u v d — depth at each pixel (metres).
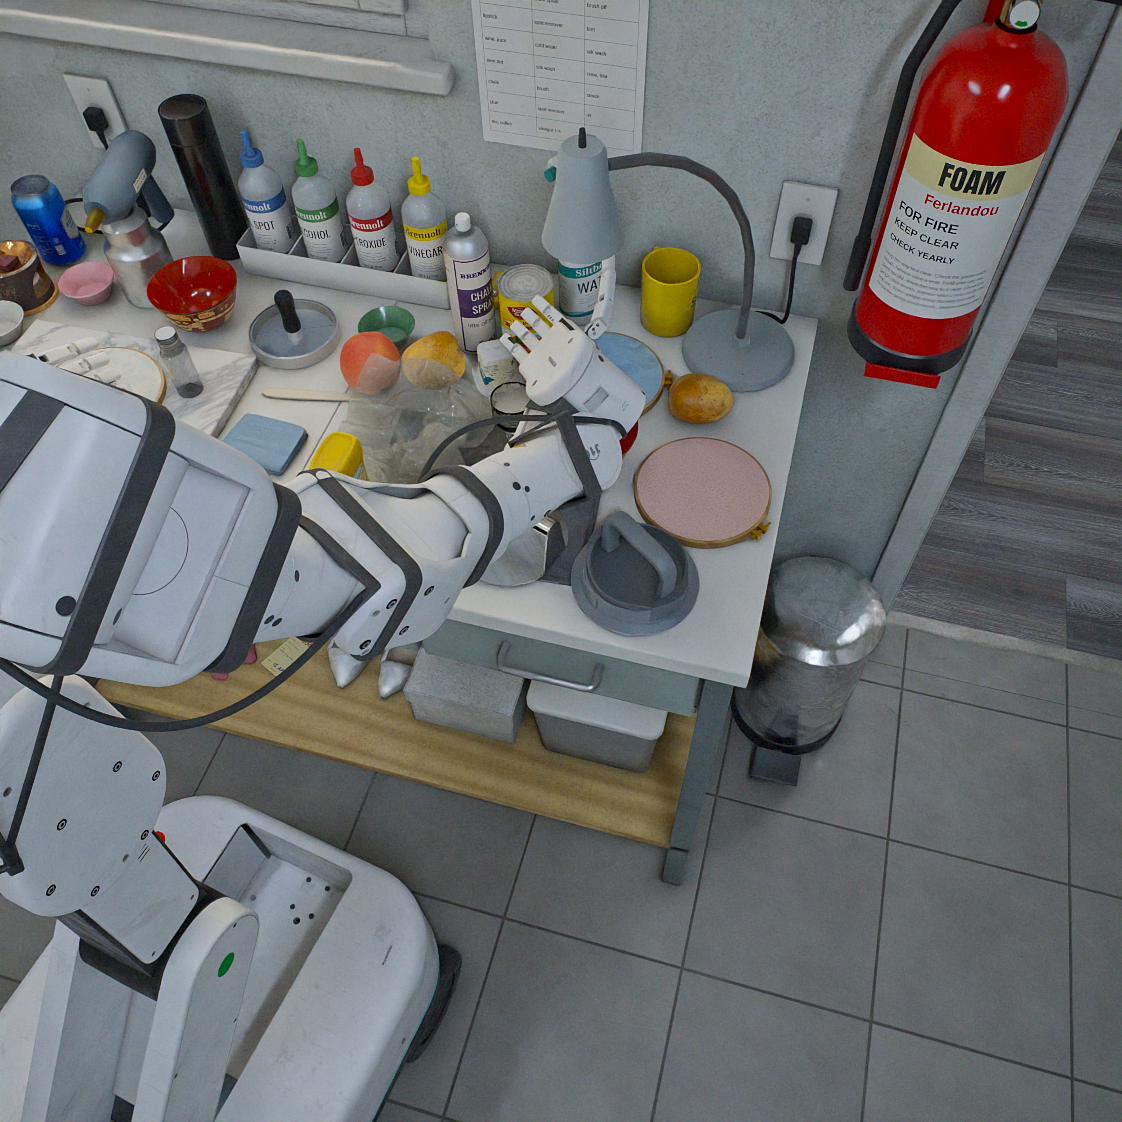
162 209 1.447
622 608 1.097
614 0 1.132
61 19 1.325
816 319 1.410
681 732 1.784
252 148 1.347
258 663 1.874
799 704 1.794
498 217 1.424
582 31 1.171
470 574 0.850
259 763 1.972
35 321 1.396
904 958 1.747
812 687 1.735
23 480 0.457
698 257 1.387
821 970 1.737
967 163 1.003
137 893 1.013
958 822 1.888
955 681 2.060
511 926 1.786
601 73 1.206
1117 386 2.542
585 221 0.987
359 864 1.476
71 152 1.544
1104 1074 1.639
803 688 1.744
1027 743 1.979
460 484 0.838
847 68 1.125
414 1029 1.459
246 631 0.587
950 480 1.603
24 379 0.460
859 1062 1.653
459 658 1.288
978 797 1.916
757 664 1.794
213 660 0.575
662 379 1.329
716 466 1.240
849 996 1.712
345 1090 1.302
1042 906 1.796
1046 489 2.351
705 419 1.264
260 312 1.401
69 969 1.157
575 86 1.229
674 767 1.745
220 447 0.525
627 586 1.126
